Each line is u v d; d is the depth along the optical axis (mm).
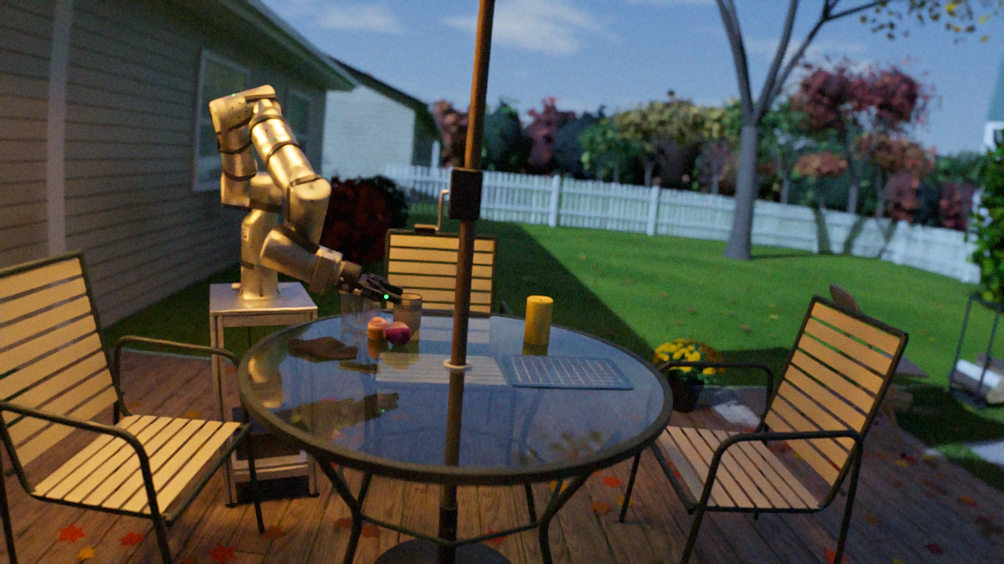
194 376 2823
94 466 1221
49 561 1297
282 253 1312
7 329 1102
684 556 1342
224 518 1703
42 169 2550
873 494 2132
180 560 1458
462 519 1896
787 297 6601
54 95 2559
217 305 1683
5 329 1095
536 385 1295
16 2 2096
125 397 2437
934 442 2641
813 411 1581
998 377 3005
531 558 1711
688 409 2974
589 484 2198
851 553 1730
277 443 1877
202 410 2448
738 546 1802
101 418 2195
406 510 1915
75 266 1397
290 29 5331
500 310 2464
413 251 2437
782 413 1735
